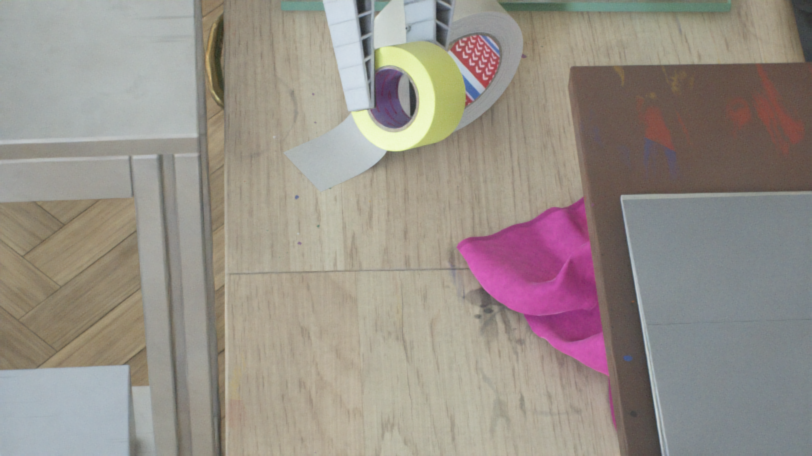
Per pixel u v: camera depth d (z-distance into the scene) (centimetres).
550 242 132.4
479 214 134.1
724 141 108.5
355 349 127.2
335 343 127.5
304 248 131.9
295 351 127.0
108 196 138.0
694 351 98.8
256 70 141.3
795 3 145.3
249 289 129.8
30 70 137.6
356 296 129.7
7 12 140.8
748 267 102.2
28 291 241.3
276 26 143.9
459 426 124.0
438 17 106.1
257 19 144.2
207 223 194.8
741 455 95.3
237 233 132.5
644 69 111.5
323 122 138.6
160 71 137.9
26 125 134.6
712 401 97.1
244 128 138.0
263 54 142.2
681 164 107.5
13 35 139.5
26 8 141.1
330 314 128.8
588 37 144.1
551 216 133.3
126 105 135.9
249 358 126.6
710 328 99.7
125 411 200.1
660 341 99.1
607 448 123.3
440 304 129.5
